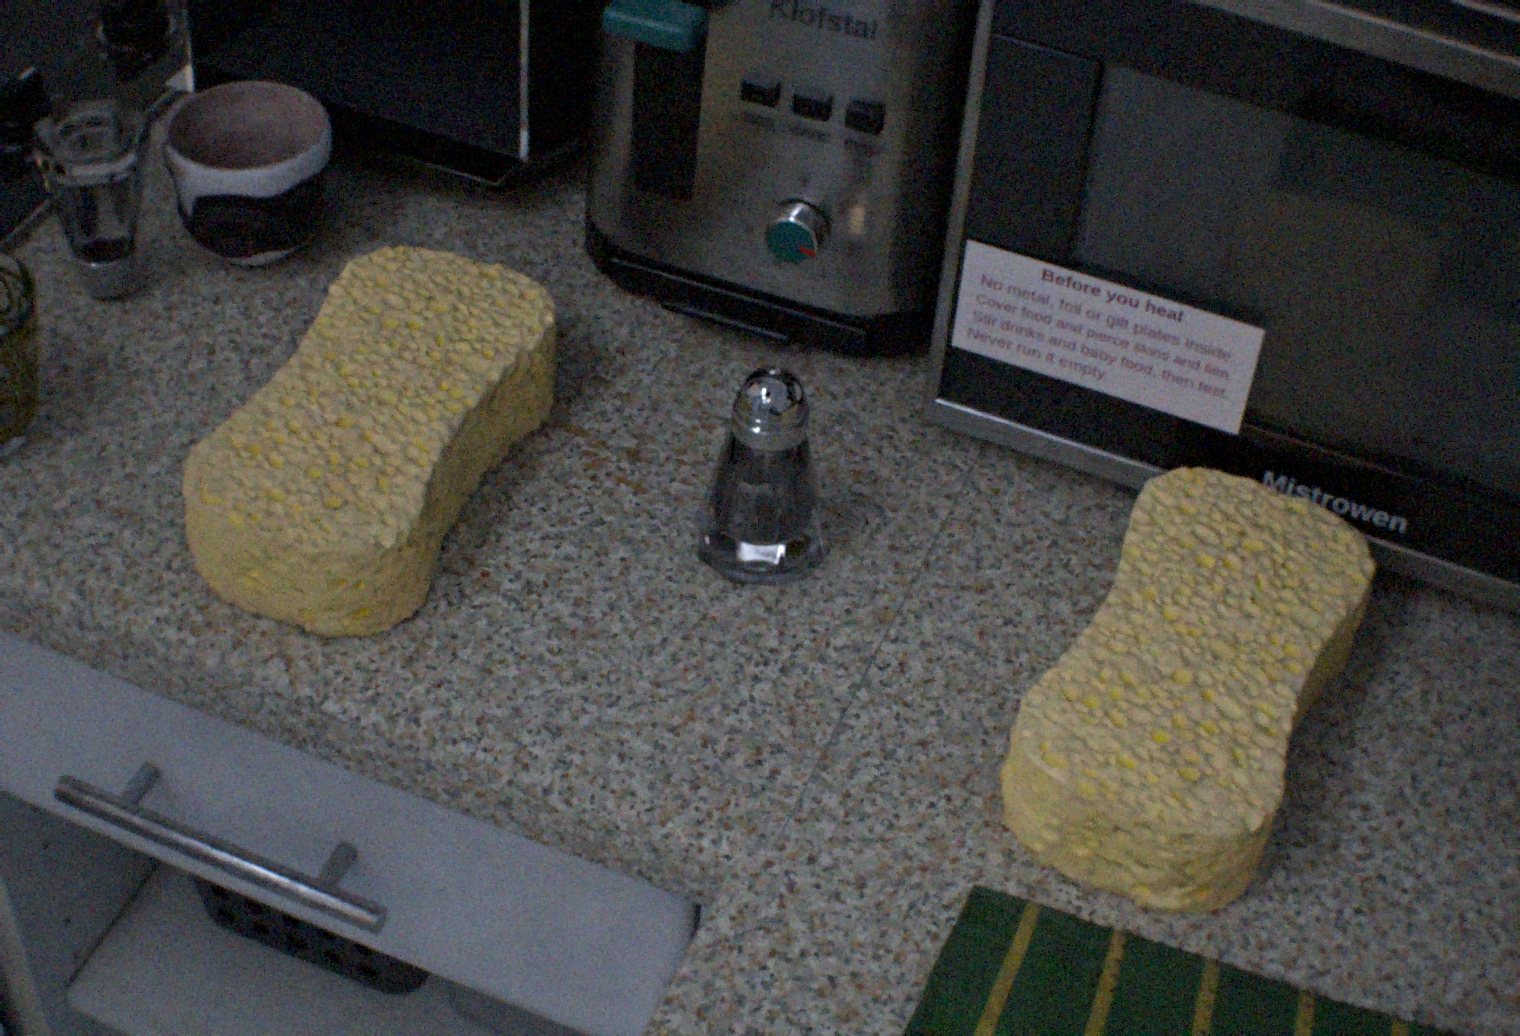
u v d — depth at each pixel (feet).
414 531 2.720
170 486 2.931
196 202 3.153
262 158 3.328
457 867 2.923
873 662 2.780
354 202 3.406
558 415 3.077
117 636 2.780
